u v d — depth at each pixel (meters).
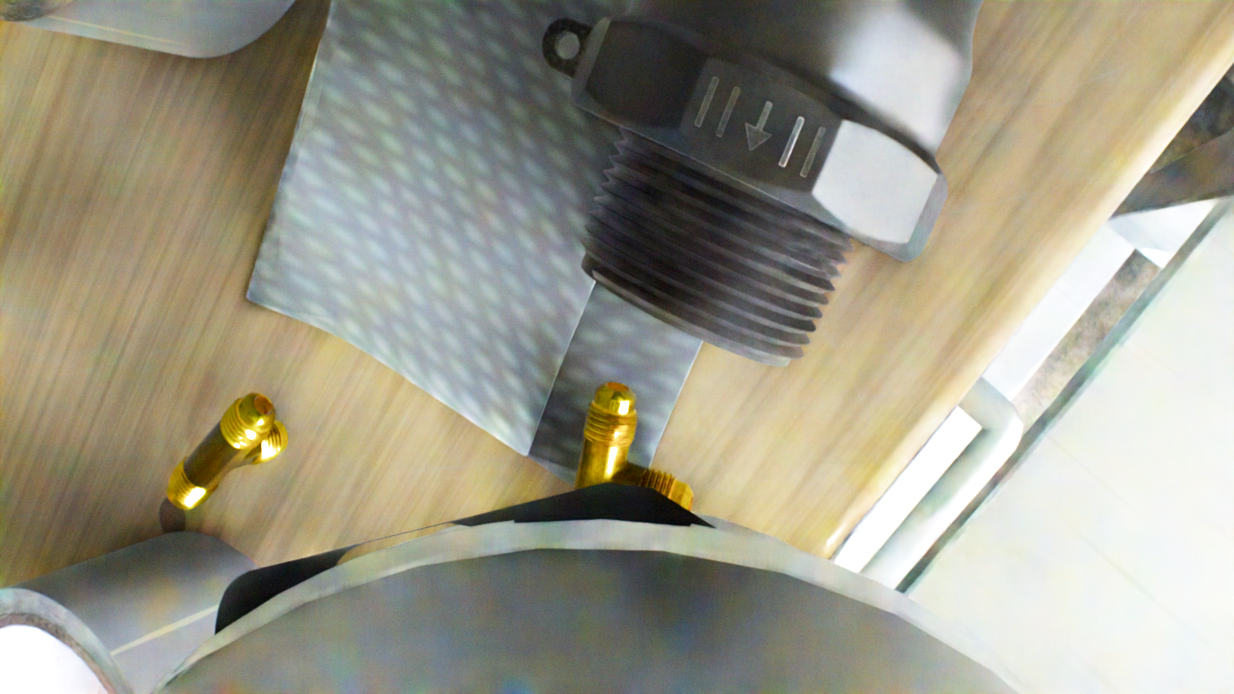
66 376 0.276
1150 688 0.271
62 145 0.267
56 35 0.264
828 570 0.051
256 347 0.241
